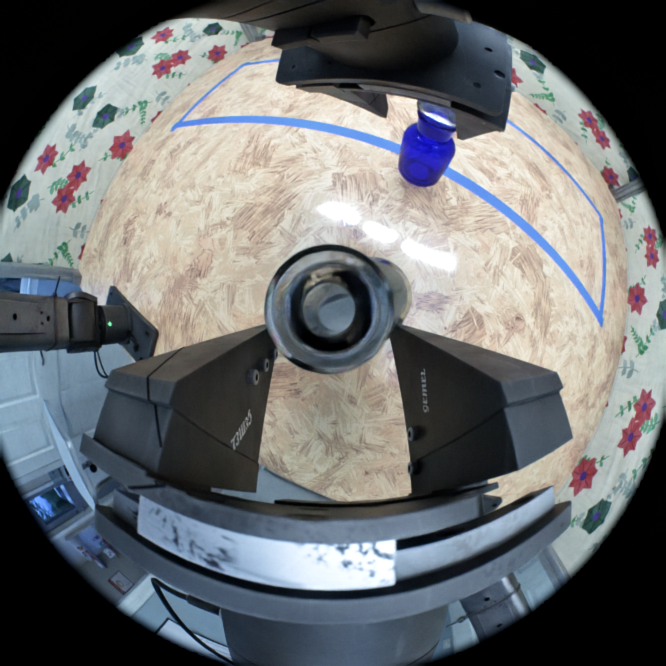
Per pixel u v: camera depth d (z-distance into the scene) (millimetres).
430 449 65
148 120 255
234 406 65
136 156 279
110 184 295
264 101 233
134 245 275
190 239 256
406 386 97
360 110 215
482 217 206
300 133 229
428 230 217
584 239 169
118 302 273
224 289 252
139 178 275
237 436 64
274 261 242
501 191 197
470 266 213
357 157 222
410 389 92
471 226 209
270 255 242
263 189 240
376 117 213
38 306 79
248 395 78
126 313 259
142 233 272
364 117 216
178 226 259
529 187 186
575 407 188
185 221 257
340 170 226
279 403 249
